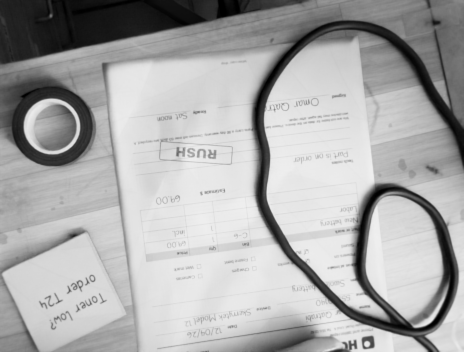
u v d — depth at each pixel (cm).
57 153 37.8
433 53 41.7
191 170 40.2
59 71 39.3
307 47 40.8
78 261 38.8
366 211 40.7
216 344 40.5
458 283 41.1
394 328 40.4
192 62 40.1
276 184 40.7
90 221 39.6
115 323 39.9
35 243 39.3
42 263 38.6
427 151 41.7
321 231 41.1
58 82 39.3
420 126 41.6
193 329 40.3
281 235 40.0
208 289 40.4
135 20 119.1
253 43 40.5
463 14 41.6
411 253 41.7
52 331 38.8
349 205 41.2
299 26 40.8
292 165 40.8
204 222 40.3
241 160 40.5
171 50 40.0
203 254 40.3
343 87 41.1
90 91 39.5
